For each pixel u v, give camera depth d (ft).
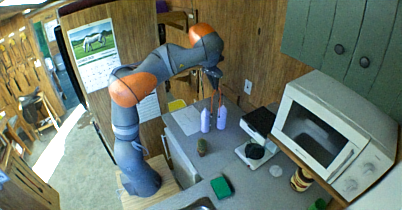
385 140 1.031
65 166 6.042
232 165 3.302
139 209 3.047
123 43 3.066
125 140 2.507
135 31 3.071
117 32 2.869
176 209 2.576
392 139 1.021
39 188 3.620
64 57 2.626
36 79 6.765
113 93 1.813
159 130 4.922
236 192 2.832
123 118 2.207
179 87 8.967
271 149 3.334
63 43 2.450
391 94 0.950
